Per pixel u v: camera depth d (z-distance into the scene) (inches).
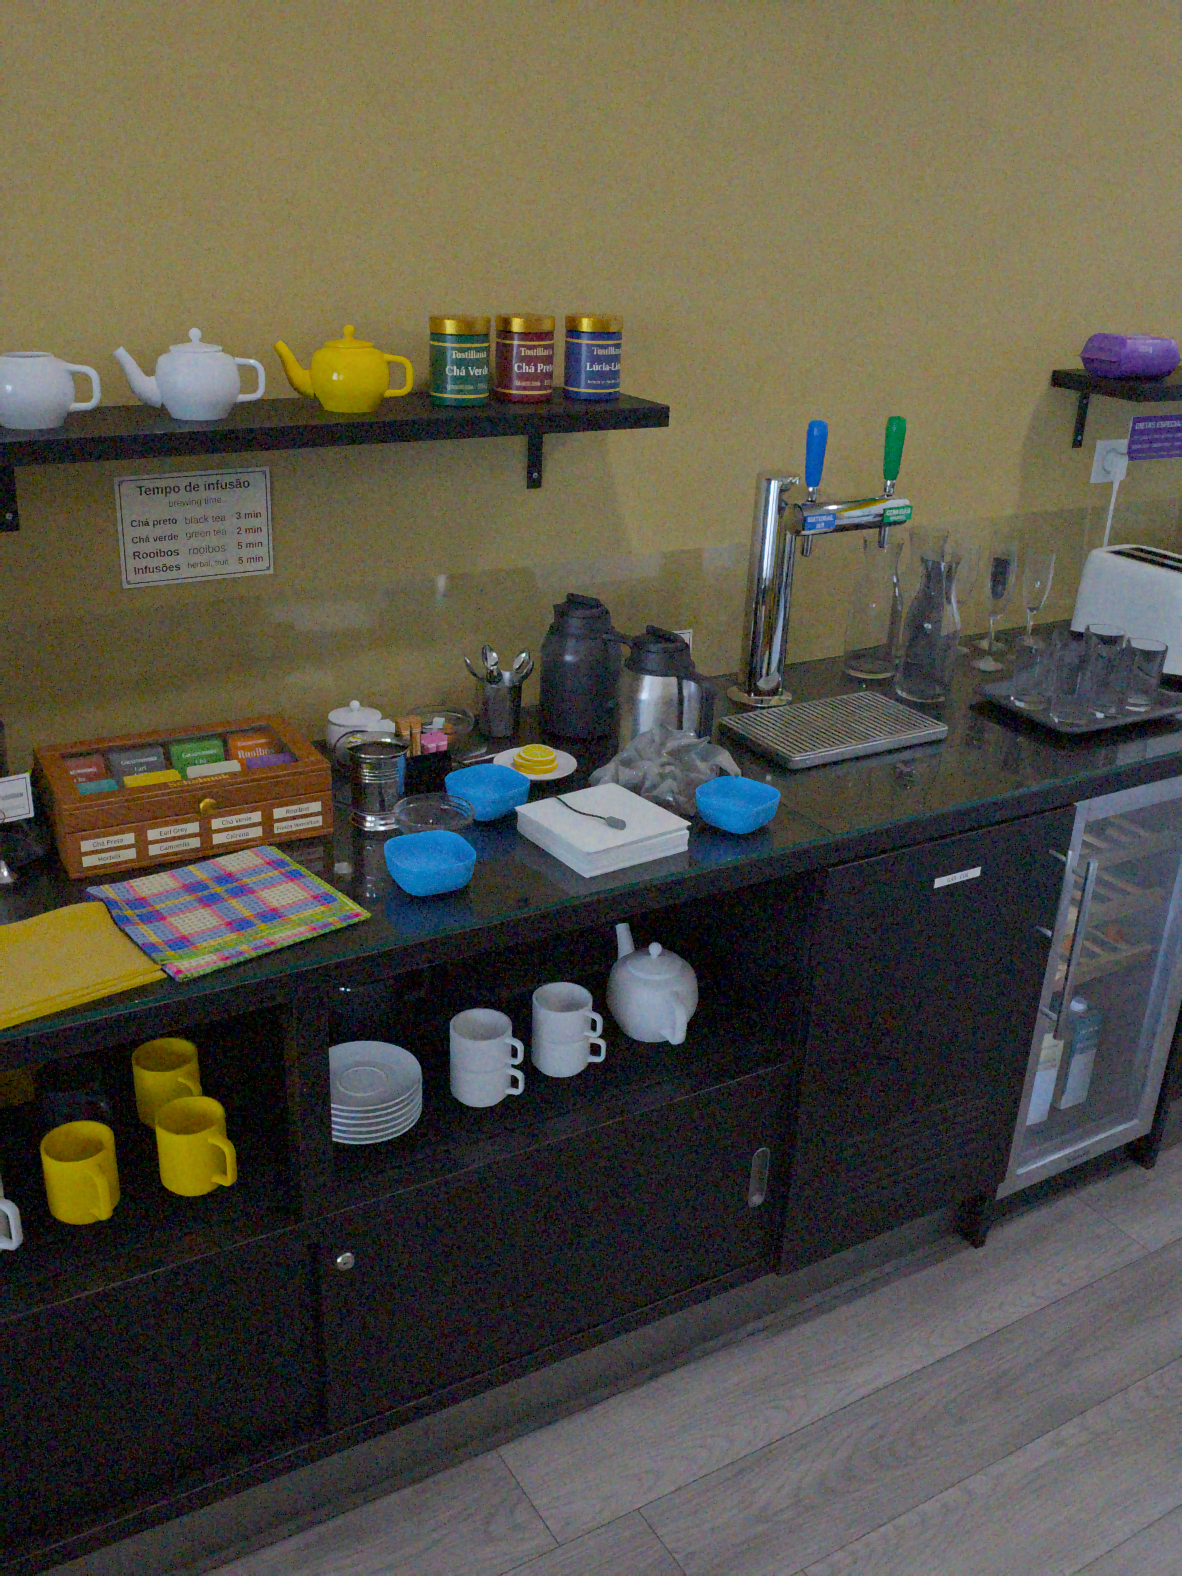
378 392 72.51
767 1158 83.13
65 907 62.58
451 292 79.17
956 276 97.34
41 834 69.54
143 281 70.65
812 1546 76.10
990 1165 94.15
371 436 71.02
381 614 84.01
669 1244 81.30
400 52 73.07
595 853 69.38
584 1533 76.32
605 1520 77.13
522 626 89.34
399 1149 71.95
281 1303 69.14
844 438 97.30
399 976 81.04
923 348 98.09
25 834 69.70
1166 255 107.16
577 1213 76.42
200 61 68.36
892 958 81.11
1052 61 95.03
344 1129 70.69
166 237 70.46
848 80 87.41
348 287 76.09
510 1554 74.93
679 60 81.19
